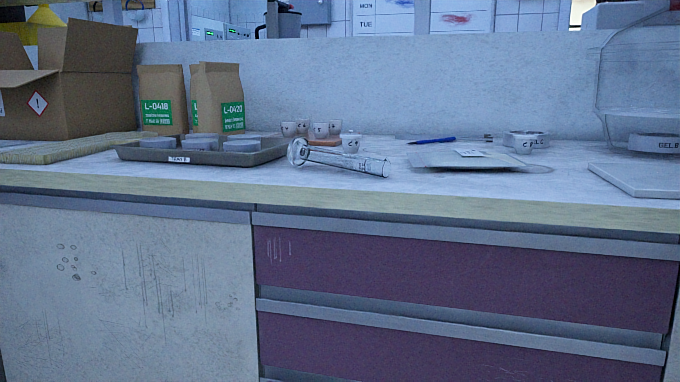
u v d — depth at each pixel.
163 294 0.835
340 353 0.764
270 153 0.864
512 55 1.159
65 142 1.021
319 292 0.767
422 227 0.675
